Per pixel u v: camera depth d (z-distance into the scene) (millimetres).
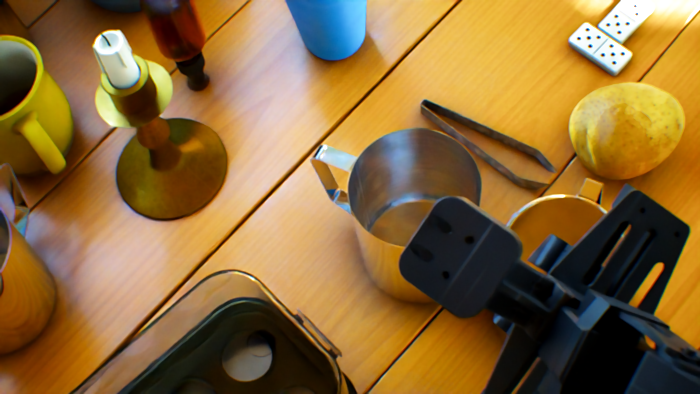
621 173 788
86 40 941
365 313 805
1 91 888
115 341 816
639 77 866
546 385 529
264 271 828
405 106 877
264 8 934
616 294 579
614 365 511
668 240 574
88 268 845
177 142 869
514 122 860
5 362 819
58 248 856
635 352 511
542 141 850
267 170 865
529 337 577
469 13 909
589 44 874
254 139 879
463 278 529
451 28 904
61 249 855
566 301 537
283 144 874
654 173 828
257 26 927
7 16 876
